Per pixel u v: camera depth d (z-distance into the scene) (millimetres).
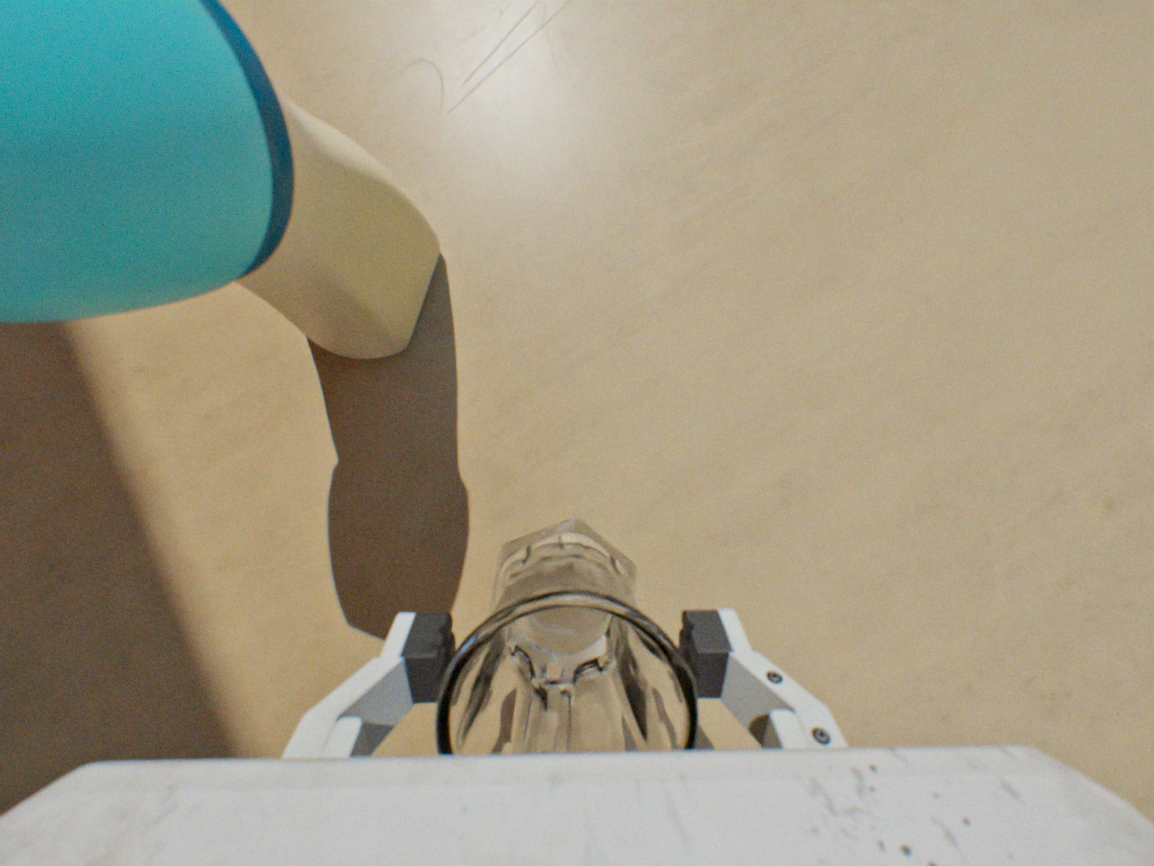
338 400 220
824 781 89
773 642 231
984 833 82
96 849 79
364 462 221
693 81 222
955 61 227
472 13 217
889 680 234
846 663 233
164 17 73
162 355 216
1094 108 230
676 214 224
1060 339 233
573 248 222
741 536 229
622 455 226
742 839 81
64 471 216
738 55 223
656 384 225
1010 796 87
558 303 223
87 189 66
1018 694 237
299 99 215
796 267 227
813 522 230
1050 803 86
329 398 220
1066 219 231
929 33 226
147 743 221
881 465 231
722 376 227
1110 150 231
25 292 70
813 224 226
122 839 81
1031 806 86
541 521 225
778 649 231
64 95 62
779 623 231
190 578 219
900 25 225
